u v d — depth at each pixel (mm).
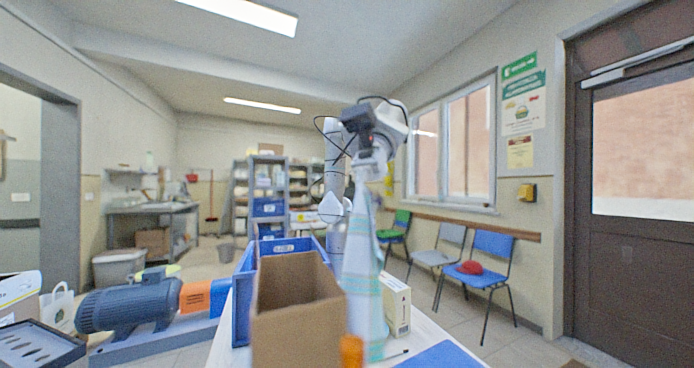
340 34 2356
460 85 2504
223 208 4816
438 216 2743
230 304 828
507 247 1917
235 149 5330
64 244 2221
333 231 1017
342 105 3705
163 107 4186
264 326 287
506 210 1989
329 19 2147
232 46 2577
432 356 579
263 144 2681
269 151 2501
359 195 392
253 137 5510
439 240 2742
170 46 2535
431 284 2626
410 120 3435
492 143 2188
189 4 1935
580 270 1665
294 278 556
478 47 2265
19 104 2135
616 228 1498
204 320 1716
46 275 2167
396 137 465
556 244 1692
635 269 1427
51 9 1975
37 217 2189
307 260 570
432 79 2882
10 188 2112
